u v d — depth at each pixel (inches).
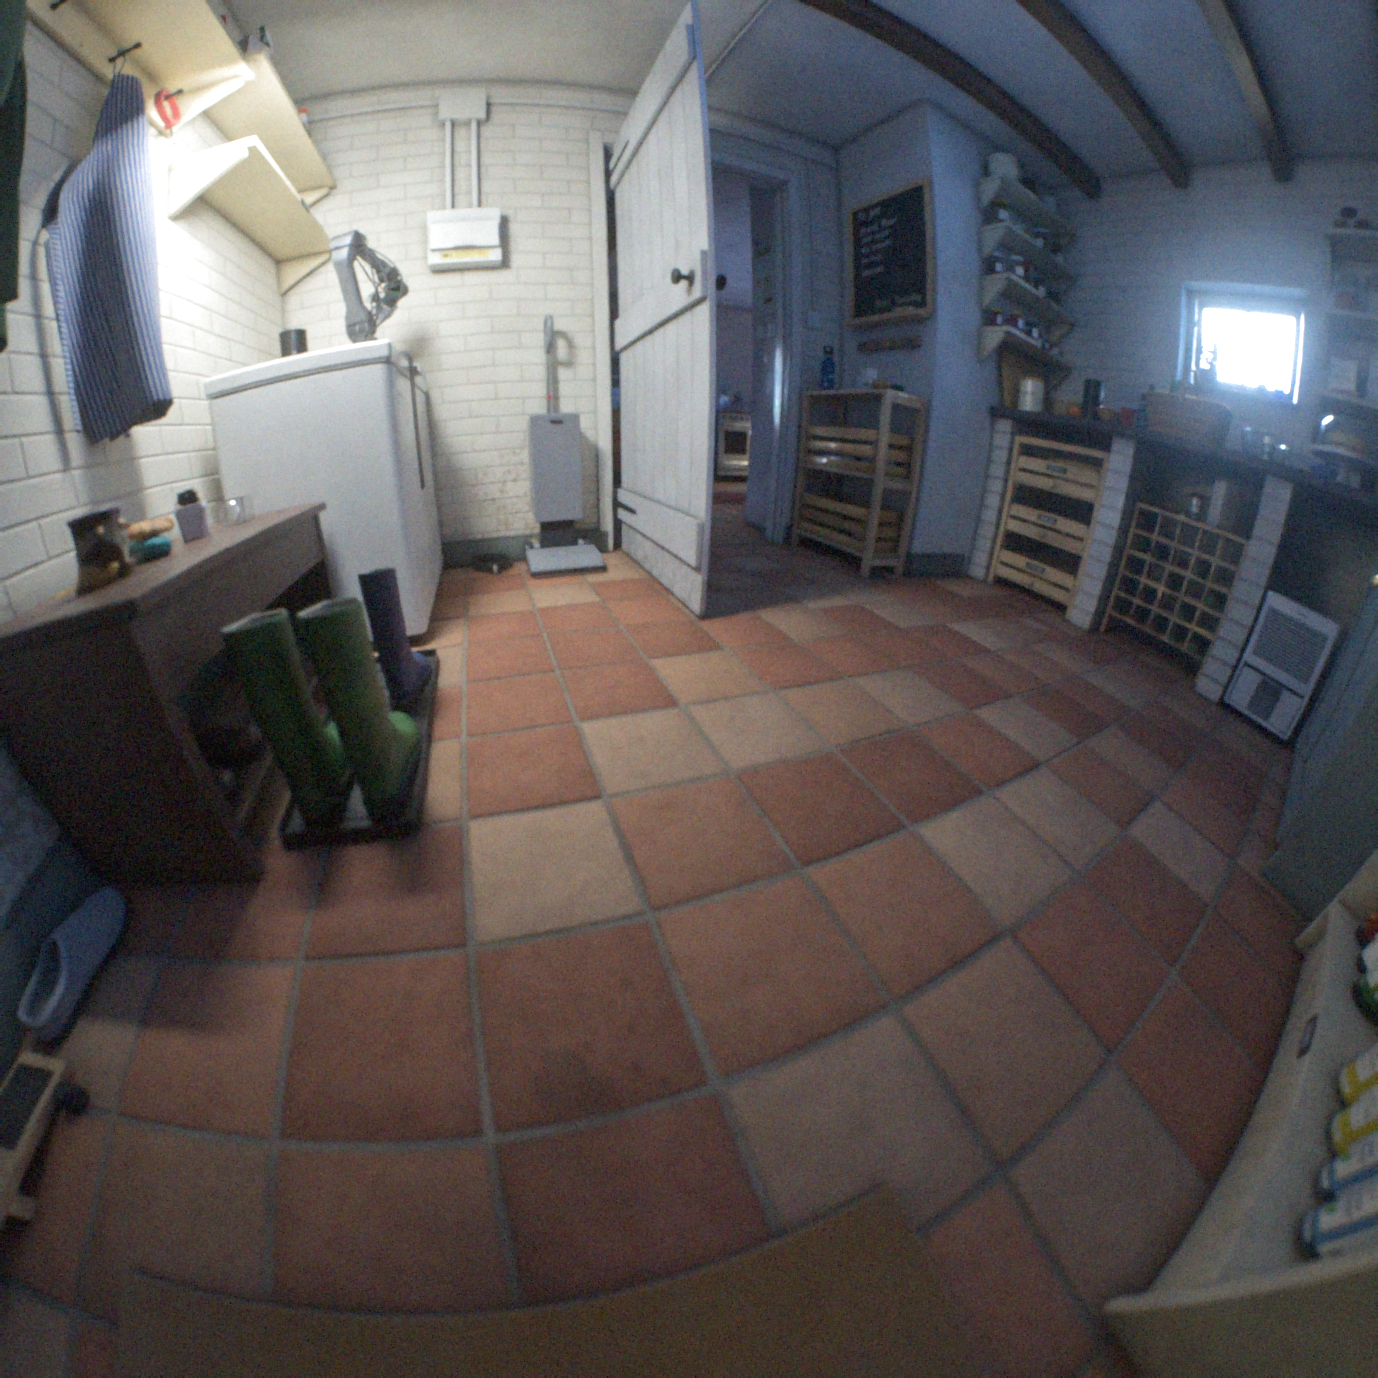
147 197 15.88
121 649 15.49
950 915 19.76
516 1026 17.31
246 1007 16.40
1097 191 29.66
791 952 19.72
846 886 22.73
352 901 22.82
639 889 24.05
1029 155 32.90
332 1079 14.27
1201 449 27.90
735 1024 16.91
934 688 40.94
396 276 47.15
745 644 50.74
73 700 15.61
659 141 37.13
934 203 42.60
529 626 56.70
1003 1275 4.82
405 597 49.12
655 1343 5.87
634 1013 17.79
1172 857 17.80
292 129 29.11
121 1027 13.44
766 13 23.50
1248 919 11.05
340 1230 8.84
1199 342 28.06
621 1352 5.65
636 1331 6.29
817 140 52.33
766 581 71.67
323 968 19.05
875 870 23.38
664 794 30.52
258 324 47.62
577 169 53.12
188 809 20.04
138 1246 5.38
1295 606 19.34
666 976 19.34
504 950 20.73
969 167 38.30
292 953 19.54
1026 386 54.98
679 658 48.06
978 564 76.57
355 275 39.07
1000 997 14.96
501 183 52.44
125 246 16.29
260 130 27.05
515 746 35.60
